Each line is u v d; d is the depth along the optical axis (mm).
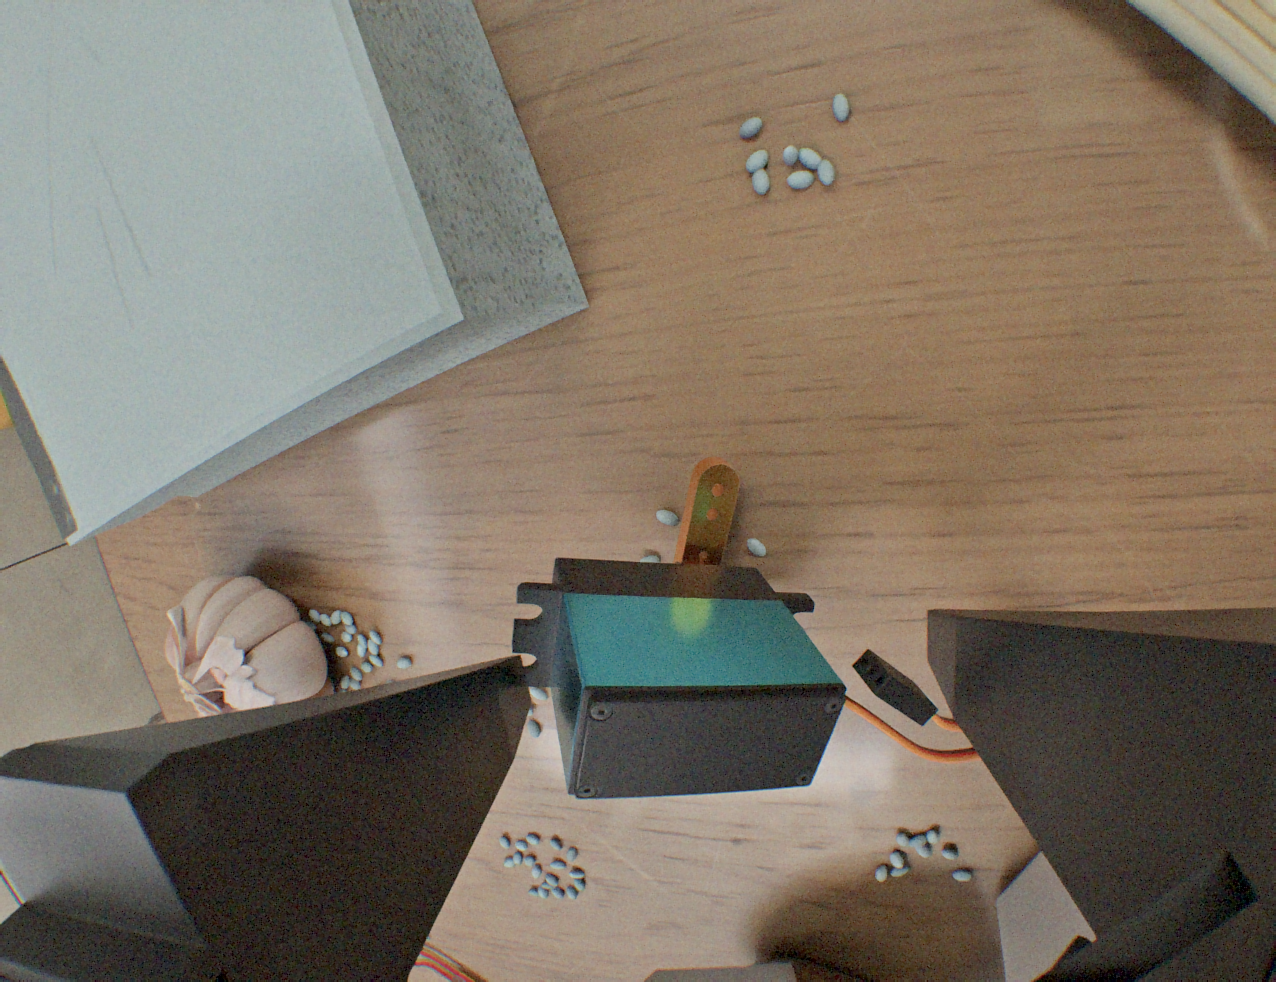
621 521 145
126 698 1296
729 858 166
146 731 59
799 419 125
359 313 93
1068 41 87
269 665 166
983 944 148
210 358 106
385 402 157
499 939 215
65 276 117
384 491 165
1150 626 55
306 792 64
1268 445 94
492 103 116
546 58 118
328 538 178
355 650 188
